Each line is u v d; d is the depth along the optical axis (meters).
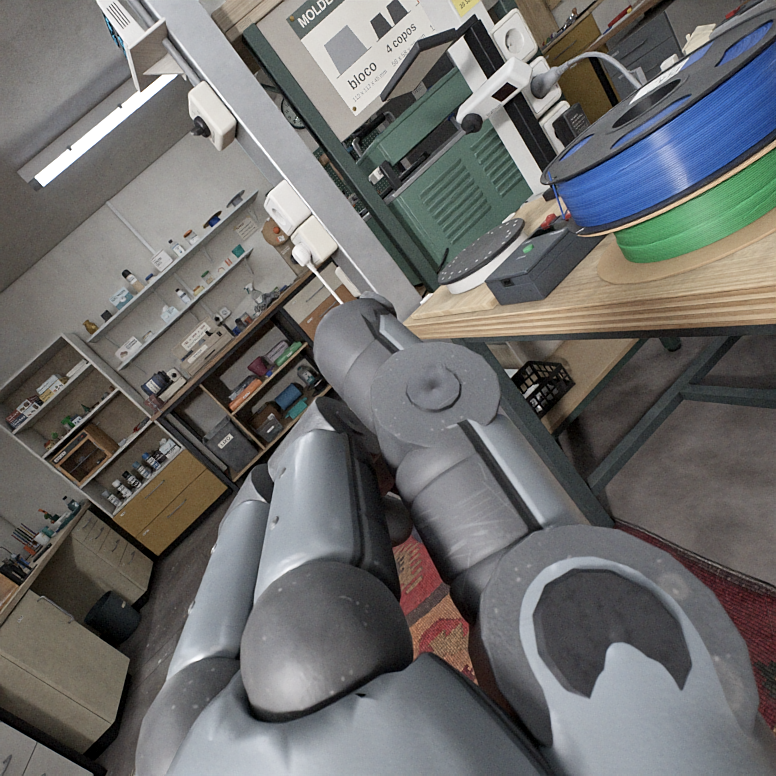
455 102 1.069
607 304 0.451
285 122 0.829
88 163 2.679
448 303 0.775
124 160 2.987
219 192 3.507
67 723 1.865
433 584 1.335
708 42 0.417
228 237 3.574
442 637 1.172
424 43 0.623
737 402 0.963
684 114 0.340
